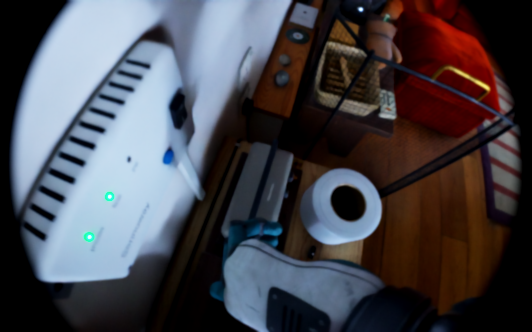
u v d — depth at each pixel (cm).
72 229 12.0
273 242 22.8
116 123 14.0
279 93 88.7
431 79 41.9
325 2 183.9
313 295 11.8
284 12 97.7
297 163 59.8
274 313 12.9
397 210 114.7
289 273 13.2
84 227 13.1
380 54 94.0
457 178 128.1
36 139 11.5
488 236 114.9
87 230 13.4
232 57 45.7
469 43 111.9
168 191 35.3
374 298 10.3
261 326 13.9
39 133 11.6
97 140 13.3
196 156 43.5
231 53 44.2
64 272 11.8
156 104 17.5
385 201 115.9
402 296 9.8
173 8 20.8
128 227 18.7
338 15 46.3
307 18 108.1
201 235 49.7
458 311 8.4
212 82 39.2
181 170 35.7
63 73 12.0
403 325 8.4
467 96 41.9
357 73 46.7
